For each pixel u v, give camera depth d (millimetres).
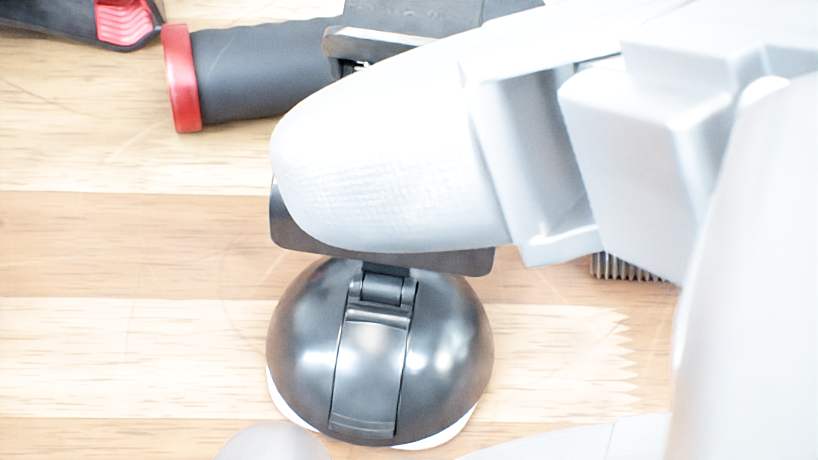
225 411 365
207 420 363
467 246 149
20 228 403
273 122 436
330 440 360
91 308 385
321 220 155
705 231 90
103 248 399
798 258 73
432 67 144
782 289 72
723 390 69
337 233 155
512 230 144
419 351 348
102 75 446
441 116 140
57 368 371
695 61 113
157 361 374
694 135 111
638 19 129
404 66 148
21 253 396
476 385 361
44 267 394
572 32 132
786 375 67
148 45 456
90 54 452
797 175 80
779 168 82
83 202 410
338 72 310
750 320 71
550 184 146
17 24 432
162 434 359
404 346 346
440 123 140
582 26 133
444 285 361
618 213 128
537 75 145
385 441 353
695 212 114
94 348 376
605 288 398
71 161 421
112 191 413
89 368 372
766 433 65
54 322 381
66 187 414
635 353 383
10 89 440
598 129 124
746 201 81
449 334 353
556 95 148
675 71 117
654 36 121
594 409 370
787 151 83
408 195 146
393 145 144
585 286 398
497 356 380
